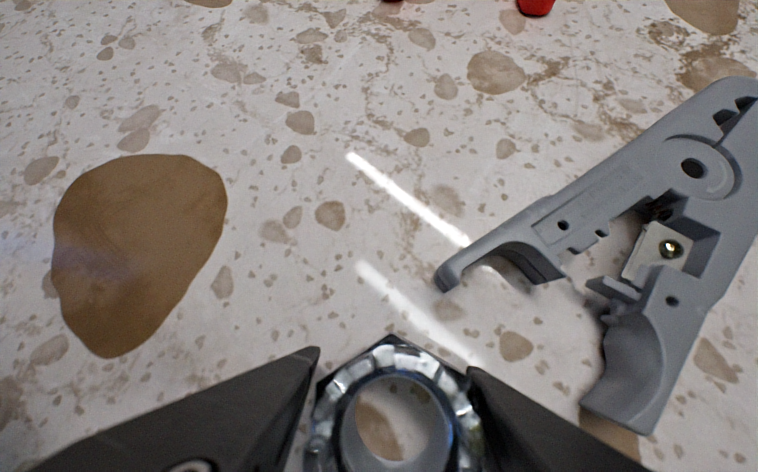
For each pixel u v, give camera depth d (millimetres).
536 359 97
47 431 97
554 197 97
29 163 137
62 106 148
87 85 153
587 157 123
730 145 99
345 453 73
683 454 86
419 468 80
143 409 98
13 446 96
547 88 137
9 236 123
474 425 64
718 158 99
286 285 110
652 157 99
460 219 116
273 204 123
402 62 147
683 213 92
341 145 131
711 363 94
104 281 114
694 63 138
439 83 141
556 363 96
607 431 89
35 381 102
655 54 141
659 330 80
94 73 156
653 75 137
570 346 98
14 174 135
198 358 102
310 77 147
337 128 135
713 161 99
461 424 68
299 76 147
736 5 150
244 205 123
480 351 99
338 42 155
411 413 93
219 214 122
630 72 138
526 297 104
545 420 61
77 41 166
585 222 93
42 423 98
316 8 165
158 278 114
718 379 93
